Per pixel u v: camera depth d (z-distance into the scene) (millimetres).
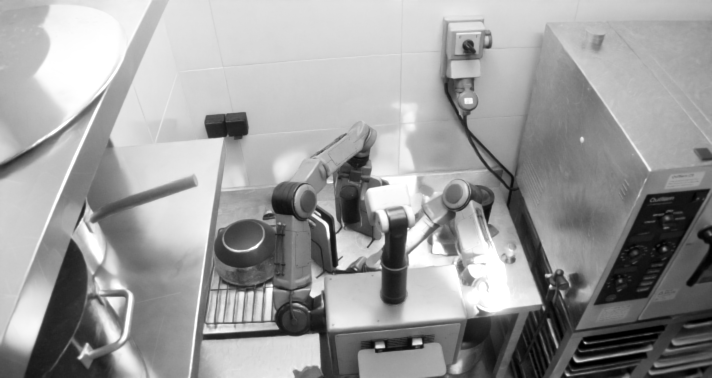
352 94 1925
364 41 1781
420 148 2125
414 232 1577
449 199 1499
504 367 2218
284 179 2182
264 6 1665
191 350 805
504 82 1935
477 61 1766
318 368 1673
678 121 1308
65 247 446
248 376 1685
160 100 1591
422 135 2080
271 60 1802
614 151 1340
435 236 2055
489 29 1780
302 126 2006
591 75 1468
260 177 2164
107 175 1105
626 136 1273
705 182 1222
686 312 1668
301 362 1719
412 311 1277
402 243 1139
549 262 1855
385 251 1201
